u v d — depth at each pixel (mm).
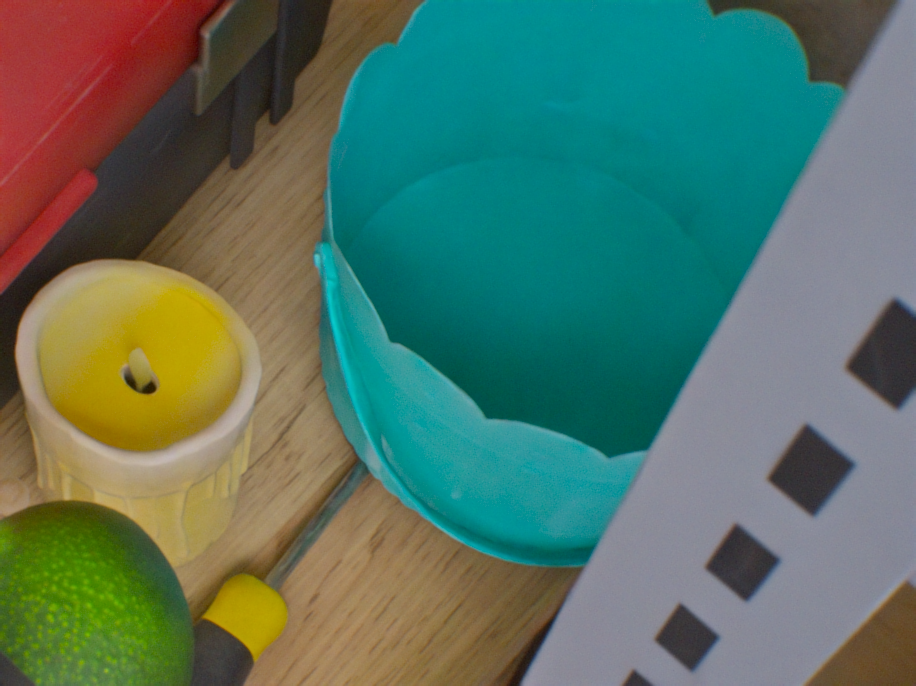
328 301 802
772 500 323
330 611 871
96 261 797
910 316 265
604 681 421
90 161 785
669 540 357
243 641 841
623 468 774
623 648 403
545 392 897
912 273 259
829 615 336
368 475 891
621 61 875
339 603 872
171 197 901
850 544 315
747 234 898
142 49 765
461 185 928
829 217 263
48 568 556
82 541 566
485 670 866
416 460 833
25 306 827
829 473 305
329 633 868
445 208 923
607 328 910
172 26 775
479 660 867
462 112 898
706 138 889
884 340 272
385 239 916
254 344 791
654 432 897
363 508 886
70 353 797
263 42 844
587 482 789
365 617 871
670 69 870
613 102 897
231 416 767
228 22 796
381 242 915
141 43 762
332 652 866
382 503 887
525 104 904
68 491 814
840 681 736
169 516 817
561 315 910
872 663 739
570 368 902
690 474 335
